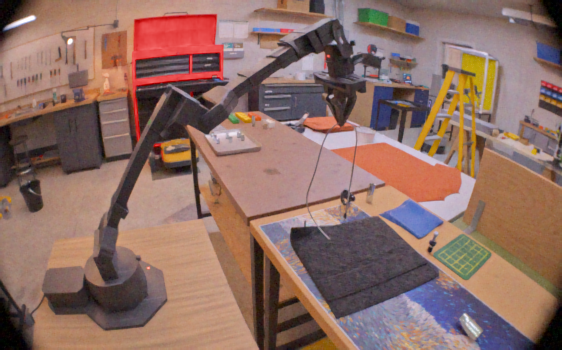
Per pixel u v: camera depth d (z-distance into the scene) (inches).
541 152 83.97
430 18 187.07
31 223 73.25
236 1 140.76
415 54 213.55
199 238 27.13
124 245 24.63
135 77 115.56
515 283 18.91
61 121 100.98
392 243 26.42
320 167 44.16
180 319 17.78
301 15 160.67
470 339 14.65
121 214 16.12
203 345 15.94
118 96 116.95
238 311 19.21
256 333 43.44
